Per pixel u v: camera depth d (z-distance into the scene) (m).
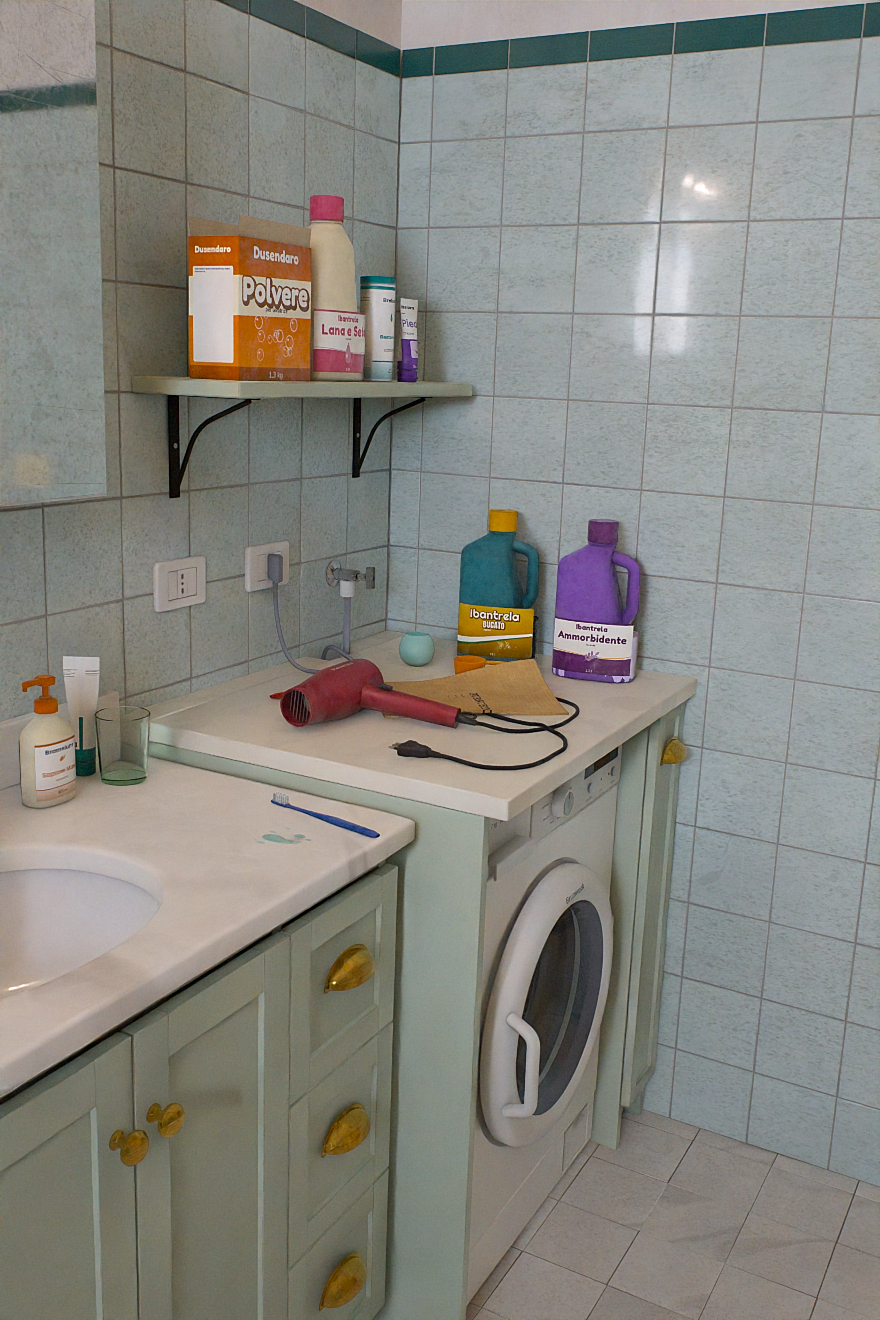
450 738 1.833
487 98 2.247
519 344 2.303
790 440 2.097
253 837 1.547
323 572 2.326
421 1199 1.774
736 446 2.143
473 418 2.377
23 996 1.146
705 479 2.179
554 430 2.301
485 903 1.648
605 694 2.114
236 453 2.050
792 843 2.223
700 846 2.310
